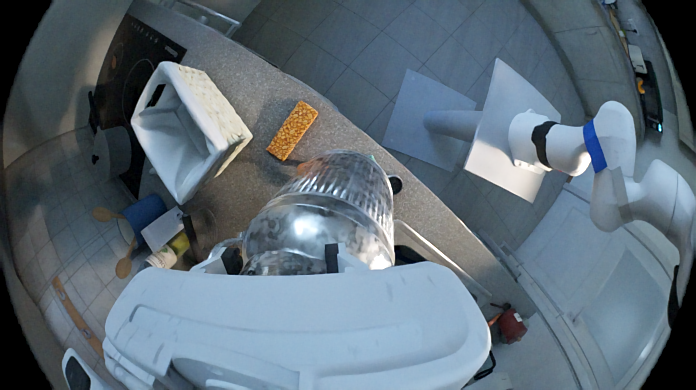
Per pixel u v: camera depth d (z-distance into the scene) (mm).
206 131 261
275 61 1114
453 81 1125
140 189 455
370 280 97
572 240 1013
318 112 387
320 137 404
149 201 415
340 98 1202
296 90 372
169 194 457
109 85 310
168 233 399
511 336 501
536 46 909
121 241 354
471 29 965
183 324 63
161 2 287
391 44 1065
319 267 150
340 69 1136
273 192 446
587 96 817
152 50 300
